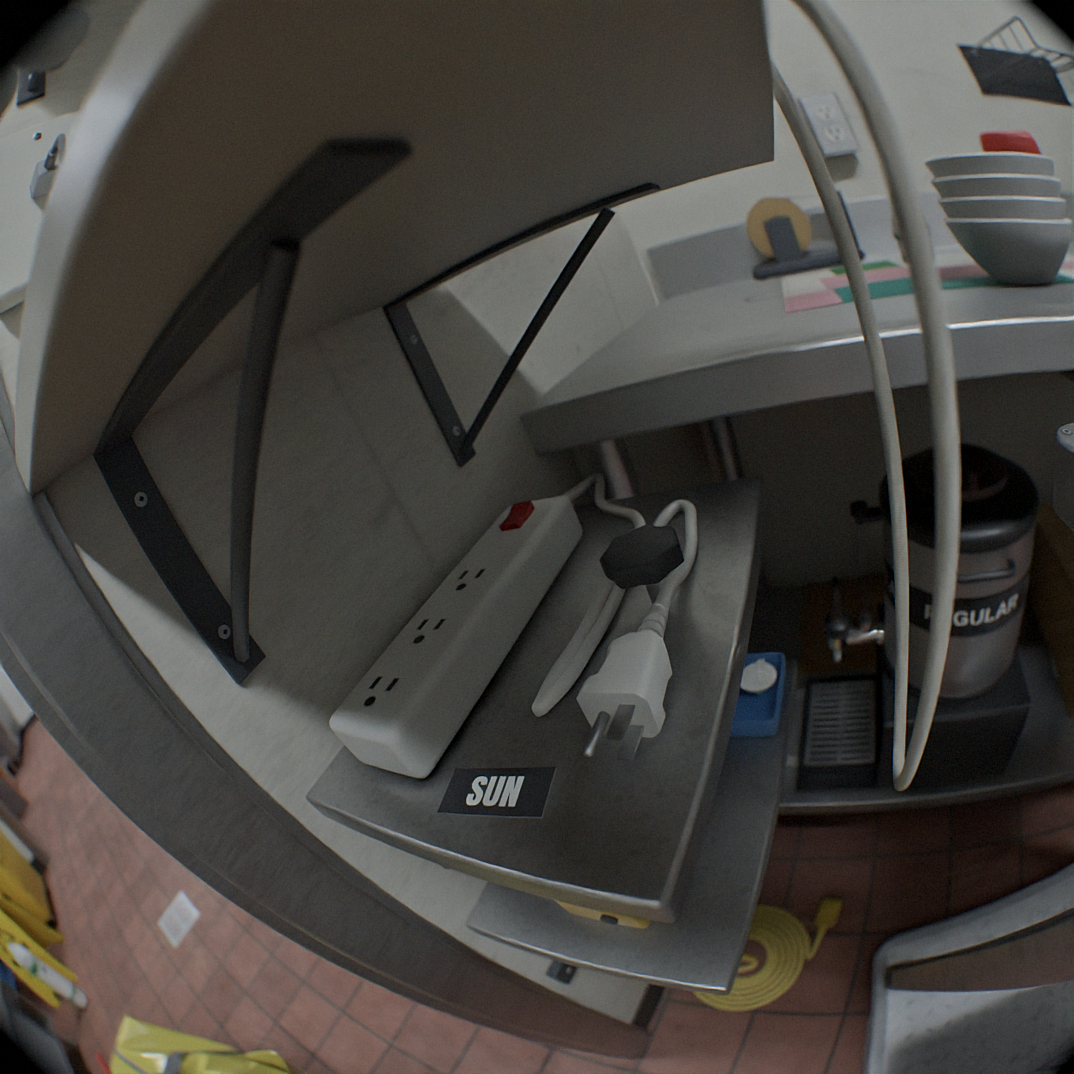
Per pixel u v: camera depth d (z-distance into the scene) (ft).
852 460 2.920
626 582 0.798
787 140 1.974
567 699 0.776
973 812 2.008
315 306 0.646
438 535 1.173
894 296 1.128
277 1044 2.014
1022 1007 0.648
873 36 1.259
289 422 0.859
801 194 2.144
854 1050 1.222
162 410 0.641
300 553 0.863
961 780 1.687
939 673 0.374
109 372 0.311
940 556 0.317
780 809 2.181
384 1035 2.113
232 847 0.603
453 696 0.781
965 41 0.910
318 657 0.868
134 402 0.424
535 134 0.316
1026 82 0.829
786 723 1.212
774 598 3.458
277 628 0.804
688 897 0.919
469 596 0.920
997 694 1.477
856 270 0.404
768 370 1.034
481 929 1.011
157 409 0.612
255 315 0.302
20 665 0.397
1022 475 1.272
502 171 0.396
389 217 0.398
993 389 2.200
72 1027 1.488
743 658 0.757
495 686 0.869
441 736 0.746
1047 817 1.613
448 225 0.546
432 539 1.156
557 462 1.657
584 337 1.946
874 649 2.651
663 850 0.498
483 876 0.587
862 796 1.965
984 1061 0.542
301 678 0.830
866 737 2.171
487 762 0.720
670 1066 1.586
